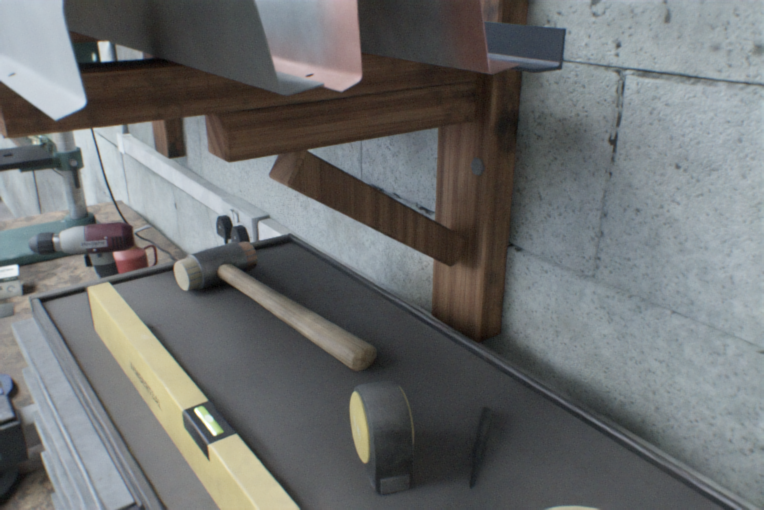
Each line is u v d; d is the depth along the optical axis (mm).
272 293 761
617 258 721
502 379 653
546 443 566
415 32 538
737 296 624
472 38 489
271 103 619
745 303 619
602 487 519
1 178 4865
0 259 1742
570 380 815
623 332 735
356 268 1160
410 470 512
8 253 1769
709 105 605
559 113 738
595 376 781
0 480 1016
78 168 1854
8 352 1389
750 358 627
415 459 548
